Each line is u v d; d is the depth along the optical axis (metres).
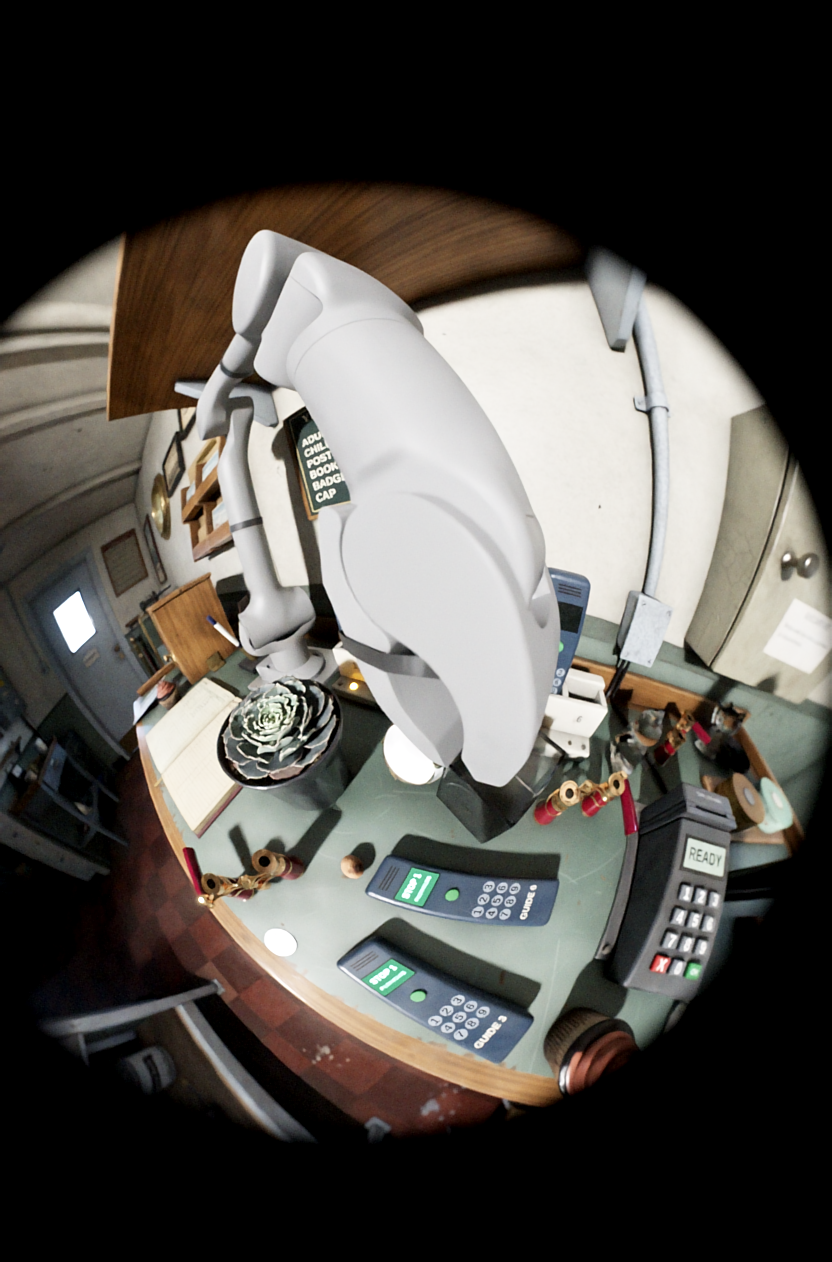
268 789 0.134
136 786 1.111
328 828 0.183
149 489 0.668
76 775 0.611
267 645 0.323
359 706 0.316
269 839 0.175
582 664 0.200
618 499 0.064
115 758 1.232
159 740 0.303
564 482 0.107
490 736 0.058
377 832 0.171
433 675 0.071
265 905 0.107
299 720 0.171
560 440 0.072
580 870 0.053
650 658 0.093
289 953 0.061
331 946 0.071
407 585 0.054
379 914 0.098
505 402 0.077
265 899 0.113
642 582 0.087
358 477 0.054
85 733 0.941
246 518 0.230
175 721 0.342
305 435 0.223
